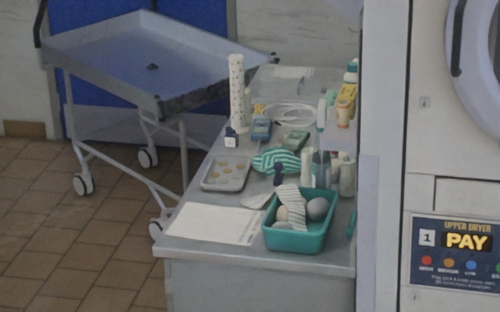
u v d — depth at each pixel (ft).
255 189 10.253
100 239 15.136
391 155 8.274
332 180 10.272
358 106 8.457
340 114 8.825
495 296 8.647
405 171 8.320
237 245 9.344
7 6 17.115
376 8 7.751
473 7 7.447
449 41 7.619
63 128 17.947
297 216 9.473
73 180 16.280
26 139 18.161
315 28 16.032
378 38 7.854
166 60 15.136
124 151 17.638
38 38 14.937
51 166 17.227
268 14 16.107
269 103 12.069
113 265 14.513
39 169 17.145
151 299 13.758
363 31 7.856
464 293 8.699
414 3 7.669
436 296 8.776
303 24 16.048
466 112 7.962
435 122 8.058
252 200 10.019
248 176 10.497
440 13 7.657
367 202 8.508
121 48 15.612
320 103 9.655
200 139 17.406
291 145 10.893
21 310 13.639
